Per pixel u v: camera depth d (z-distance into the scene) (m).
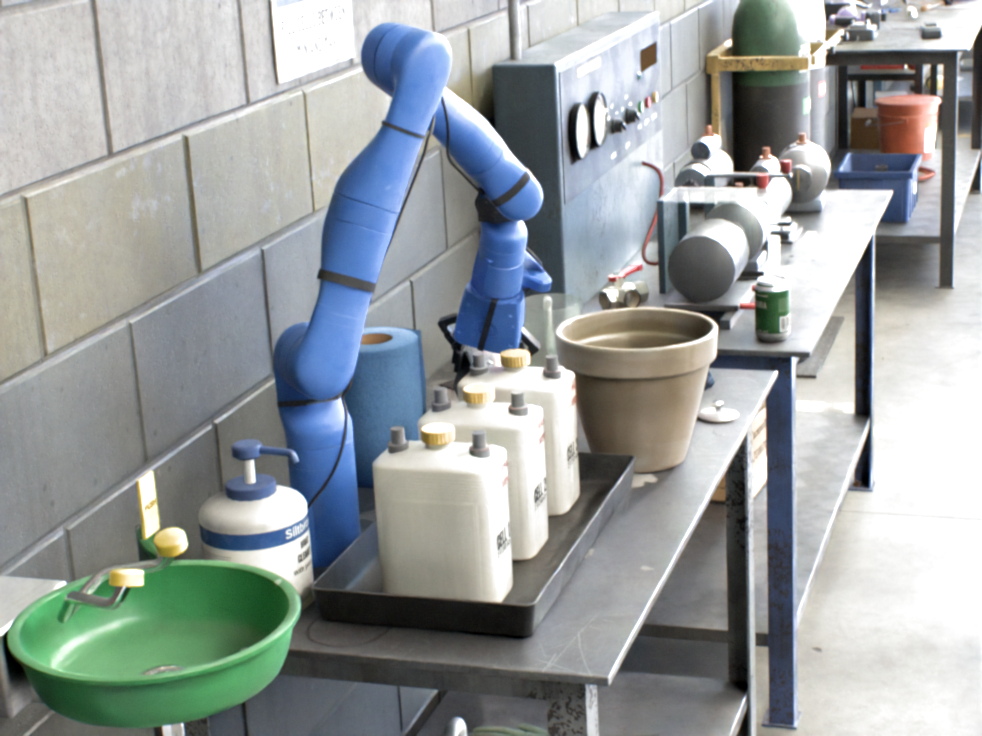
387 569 2.363
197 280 2.484
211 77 2.491
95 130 2.204
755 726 3.465
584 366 2.749
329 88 2.884
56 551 2.157
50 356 2.135
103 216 2.232
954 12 7.697
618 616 2.323
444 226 3.439
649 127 4.288
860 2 8.237
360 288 2.431
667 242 3.856
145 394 2.349
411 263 3.267
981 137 8.422
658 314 2.928
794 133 5.790
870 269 4.795
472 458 2.315
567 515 2.655
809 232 4.340
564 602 2.373
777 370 3.469
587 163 3.765
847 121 8.628
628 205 4.128
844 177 7.098
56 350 2.142
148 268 2.345
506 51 3.752
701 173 4.556
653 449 2.795
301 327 2.480
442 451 2.328
